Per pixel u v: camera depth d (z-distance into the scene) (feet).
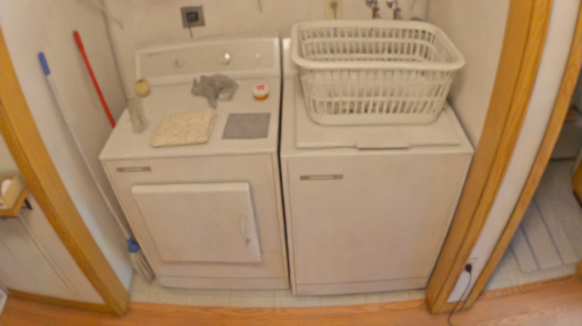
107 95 5.929
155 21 5.746
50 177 4.204
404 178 4.529
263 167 4.595
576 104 7.869
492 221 4.386
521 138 3.537
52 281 5.475
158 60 5.566
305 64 3.885
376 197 4.736
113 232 6.056
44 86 4.096
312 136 4.429
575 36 2.676
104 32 5.648
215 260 5.586
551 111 3.296
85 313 6.005
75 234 4.740
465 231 4.506
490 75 3.737
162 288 6.477
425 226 5.116
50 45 4.135
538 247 6.589
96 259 5.275
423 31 5.869
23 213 4.361
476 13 3.855
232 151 4.426
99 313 6.028
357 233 5.187
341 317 5.984
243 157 4.495
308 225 5.073
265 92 5.124
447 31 4.868
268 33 5.592
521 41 2.884
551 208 7.288
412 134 4.393
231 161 4.535
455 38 4.614
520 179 3.919
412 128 4.479
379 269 5.771
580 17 2.534
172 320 5.998
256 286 6.313
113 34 5.841
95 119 5.539
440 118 4.621
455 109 4.888
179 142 4.500
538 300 5.740
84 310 6.050
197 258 5.565
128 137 4.736
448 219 5.039
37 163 3.921
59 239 4.693
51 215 4.294
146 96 5.490
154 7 5.581
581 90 7.562
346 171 4.458
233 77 5.641
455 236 4.854
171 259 5.606
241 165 4.575
